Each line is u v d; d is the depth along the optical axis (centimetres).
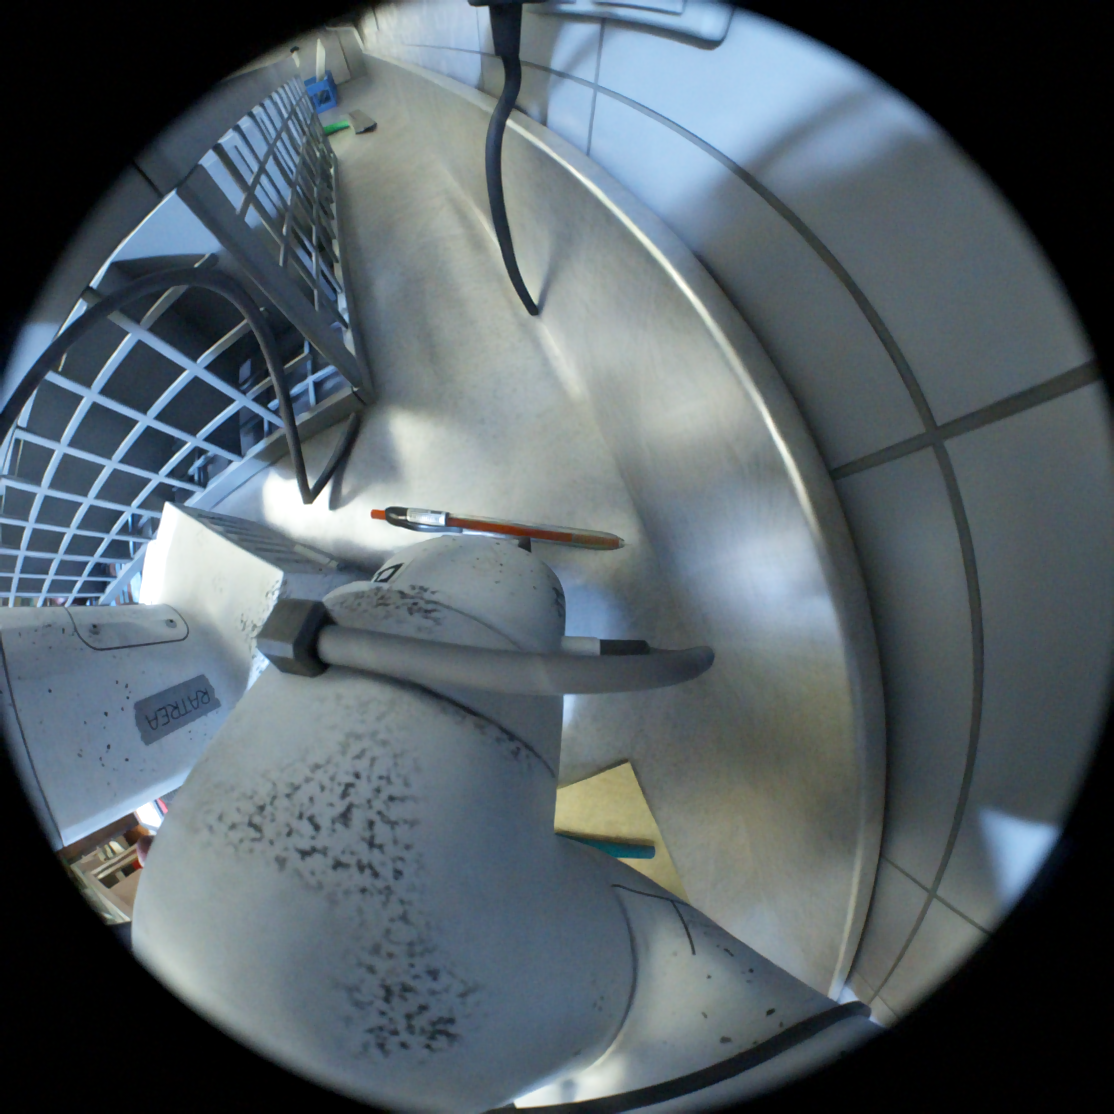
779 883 13.1
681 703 18.1
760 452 7.5
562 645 10.0
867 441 5.5
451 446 18.7
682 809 17.6
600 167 7.4
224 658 10.0
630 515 18.7
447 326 19.2
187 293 9.6
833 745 7.6
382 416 18.7
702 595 14.5
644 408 12.6
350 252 19.7
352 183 20.6
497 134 6.6
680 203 6.4
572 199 8.5
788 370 6.9
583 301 12.7
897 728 6.2
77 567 12.7
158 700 6.2
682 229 7.1
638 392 12.4
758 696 12.0
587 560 18.5
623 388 13.5
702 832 17.5
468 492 18.5
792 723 9.8
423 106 13.8
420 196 20.3
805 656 8.3
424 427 18.7
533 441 18.8
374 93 24.4
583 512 18.6
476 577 9.7
